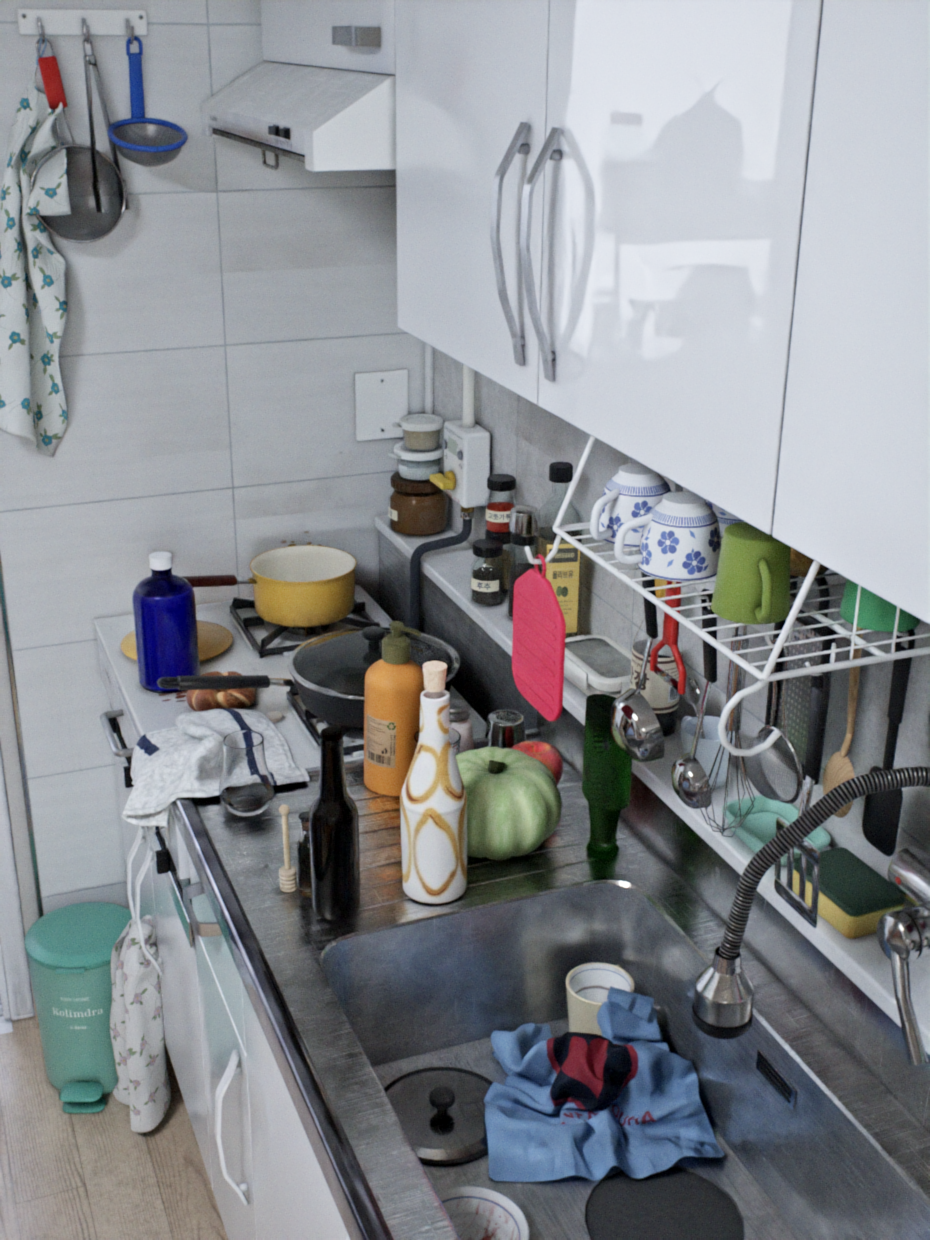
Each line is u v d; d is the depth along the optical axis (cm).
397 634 185.6
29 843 263.5
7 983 275.5
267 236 240.0
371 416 257.6
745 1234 147.0
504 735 195.5
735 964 126.8
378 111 173.8
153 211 231.9
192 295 238.9
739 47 105.6
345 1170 127.9
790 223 102.6
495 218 141.9
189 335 241.1
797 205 101.6
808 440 104.1
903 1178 129.1
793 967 152.0
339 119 172.5
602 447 199.6
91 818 266.3
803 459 105.0
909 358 92.6
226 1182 202.4
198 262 237.4
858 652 141.3
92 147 220.5
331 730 158.2
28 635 249.3
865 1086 139.6
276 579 253.0
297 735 211.4
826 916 146.3
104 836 268.6
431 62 161.3
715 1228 148.2
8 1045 272.5
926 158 88.7
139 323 237.4
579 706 192.3
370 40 175.4
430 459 249.8
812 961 148.4
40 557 245.2
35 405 234.8
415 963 166.6
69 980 249.0
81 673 255.4
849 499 100.5
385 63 175.1
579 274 134.4
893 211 92.2
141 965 238.7
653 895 169.8
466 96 153.5
